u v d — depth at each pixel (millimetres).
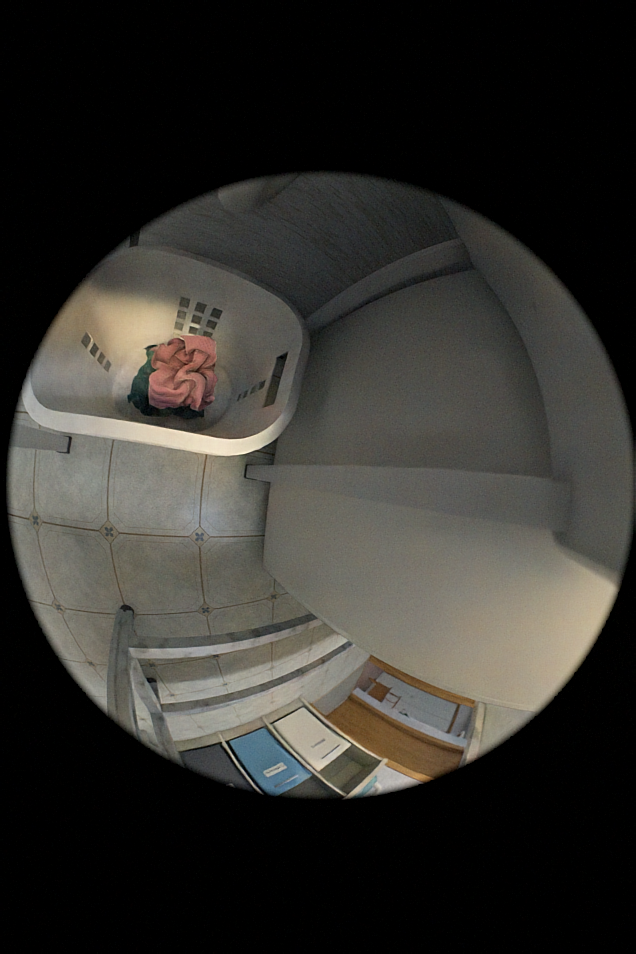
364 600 222
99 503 181
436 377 177
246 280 142
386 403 233
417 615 164
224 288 146
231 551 412
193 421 318
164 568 288
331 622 258
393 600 192
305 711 535
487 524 130
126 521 229
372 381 252
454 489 102
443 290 142
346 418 286
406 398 210
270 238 129
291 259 195
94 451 165
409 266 119
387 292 267
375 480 153
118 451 208
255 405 285
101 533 181
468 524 145
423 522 184
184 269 84
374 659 1304
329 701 1007
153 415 238
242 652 422
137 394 180
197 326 207
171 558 302
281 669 548
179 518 319
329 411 318
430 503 114
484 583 119
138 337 156
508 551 108
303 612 611
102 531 184
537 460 92
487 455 135
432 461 183
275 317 222
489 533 127
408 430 207
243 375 332
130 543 233
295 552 347
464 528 148
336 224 98
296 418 396
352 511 260
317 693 806
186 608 315
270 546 423
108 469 195
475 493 90
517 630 72
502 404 119
